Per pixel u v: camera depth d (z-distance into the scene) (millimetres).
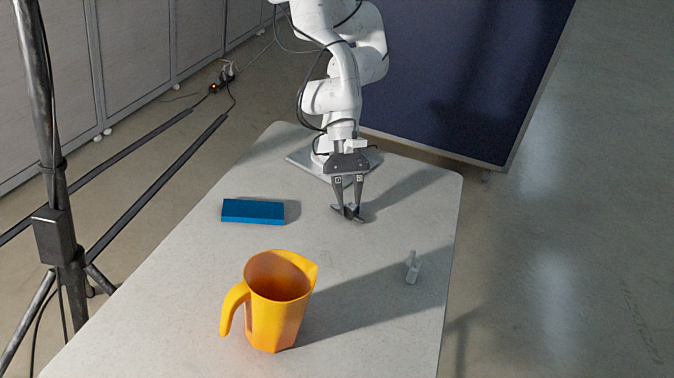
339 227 1178
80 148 2503
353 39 1220
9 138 2030
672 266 2587
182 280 963
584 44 6011
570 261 2466
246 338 881
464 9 2395
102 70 2458
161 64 2952
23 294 1749
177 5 2929
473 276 2248
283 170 1331
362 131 2890
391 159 1480
